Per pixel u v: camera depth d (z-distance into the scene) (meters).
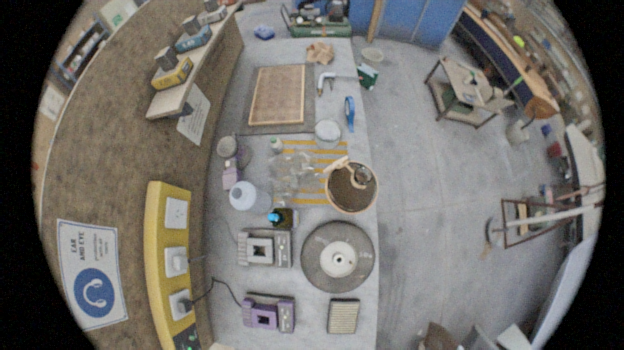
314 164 0.688
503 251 1.291
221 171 0.678
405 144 1.709
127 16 1.132
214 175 0.672
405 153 1.678
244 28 2.427
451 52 2.355
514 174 1.609
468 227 1.427
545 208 0.997
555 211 1.345
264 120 0.716
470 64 2.298
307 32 1.795
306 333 0.483
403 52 2.206
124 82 0.223
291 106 0.737
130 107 0.262
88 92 0.123
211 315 0.485
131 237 0.254
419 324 1.130
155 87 0.322
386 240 1.425
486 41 1.545
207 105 0.644
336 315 0.484
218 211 0.627
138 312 0.184
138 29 0.204
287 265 0.518
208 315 0.477
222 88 0.759
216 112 0.727
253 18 2.552
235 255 0.577
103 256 0.151
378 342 1.094
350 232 0.538
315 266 0.506
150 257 0.280
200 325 0.404
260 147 0.710
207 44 0.399
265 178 0.671
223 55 0.712
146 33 0.238
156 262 0.281
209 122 0.674
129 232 0.251
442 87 1.805
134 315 0.167
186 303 0.306
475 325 0.985
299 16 1.753
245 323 0.434
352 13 1.889
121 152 0.248
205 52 0.391
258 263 0.547
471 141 1.746
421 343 0.923
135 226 0.275
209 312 0.489
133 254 0.246
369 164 0.690
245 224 0.615
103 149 0.191
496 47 1.396
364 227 0.616
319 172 0.678
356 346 0.459
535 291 0.924
